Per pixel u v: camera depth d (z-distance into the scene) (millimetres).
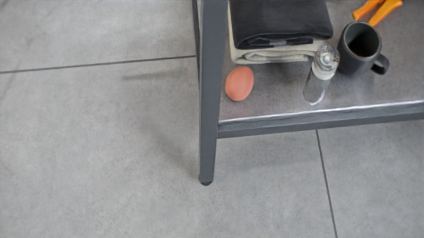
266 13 1003
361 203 1274
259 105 1042
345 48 1015
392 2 1143
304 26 1001
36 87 1387
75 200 1257
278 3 1020
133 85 1398
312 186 1289
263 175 1298
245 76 1003
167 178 1287
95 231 1226
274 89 1058
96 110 1363
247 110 1036
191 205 1259
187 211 1253
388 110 1065
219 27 721
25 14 1488
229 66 1079
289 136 1346
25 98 1372
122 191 1270
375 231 1245
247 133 1056
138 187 1275
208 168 1184
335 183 1294
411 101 1055
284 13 1011
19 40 1449
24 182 1273
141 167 1298
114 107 1368
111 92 1387
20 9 1495
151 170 1295
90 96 1380
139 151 1316
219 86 864
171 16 1499
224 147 1327
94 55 1435
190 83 1405
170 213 1250
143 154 1313
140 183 1280
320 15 1022
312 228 1243
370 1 1143
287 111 1038
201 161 1142
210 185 1283
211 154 1115
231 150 1324
